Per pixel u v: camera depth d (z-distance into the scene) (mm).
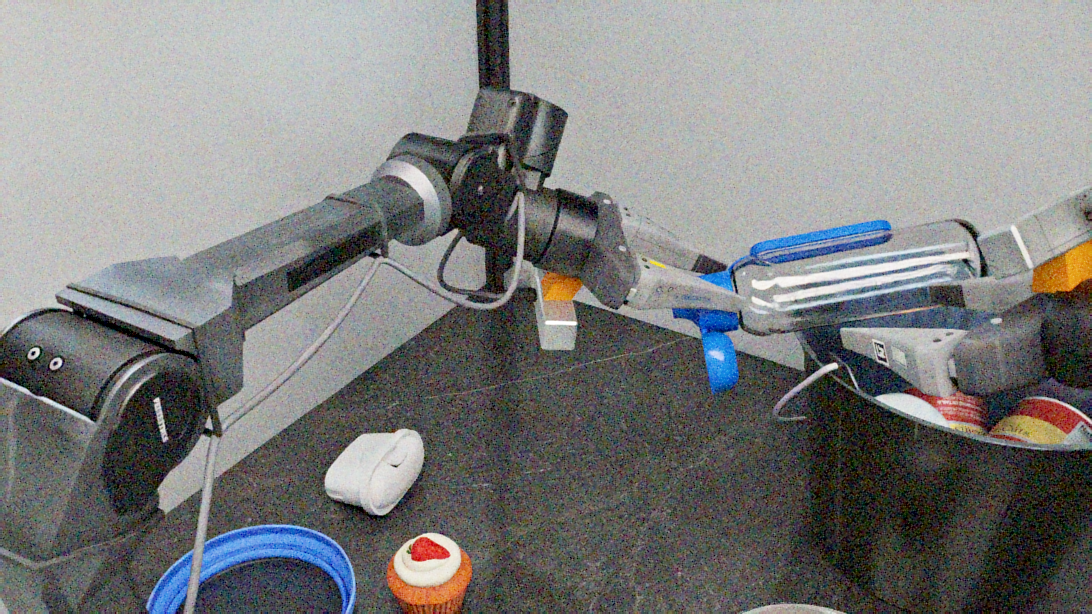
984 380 528
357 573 933
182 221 920
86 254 842
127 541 426
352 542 968
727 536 973
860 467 831
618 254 685
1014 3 920
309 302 1102
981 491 770
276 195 1014
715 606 896
